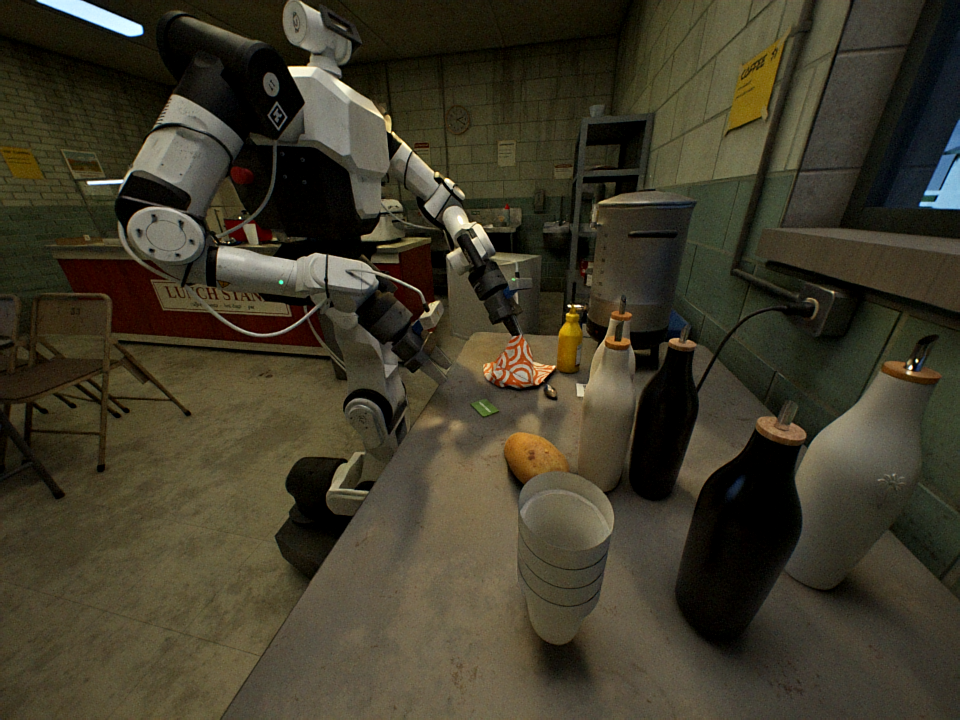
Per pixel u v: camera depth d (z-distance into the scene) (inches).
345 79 161.91
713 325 41.28
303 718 11.94
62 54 141.58
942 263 16.18
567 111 148.80
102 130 155.19
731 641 13.74
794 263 26.21
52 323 66.12
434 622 14.59
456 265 34.16
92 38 129.13
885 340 19.91
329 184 26.27
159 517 54.00
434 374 26.87
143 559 47.56
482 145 161.06
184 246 18.21
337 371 93.86
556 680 12.74
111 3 107.65
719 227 41.39
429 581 16.18
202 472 63.03
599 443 19.08
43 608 41.95
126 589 43.84
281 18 118.46
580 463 20.96
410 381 93.68
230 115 19.13
